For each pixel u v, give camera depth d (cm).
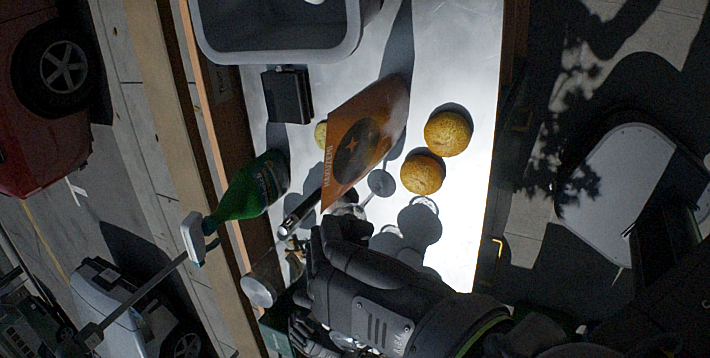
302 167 79.2
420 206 70.1
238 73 74.0
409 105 60.6
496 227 99.3
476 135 57.7
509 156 92.9
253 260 92.8
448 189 65.3
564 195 115.0
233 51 54.5
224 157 77.0
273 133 78.1
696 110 98.4
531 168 141.1
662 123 99.0
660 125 94.7
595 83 113.2
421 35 53.5
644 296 16.3
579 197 112.7
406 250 76.1
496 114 55.5
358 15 42.3
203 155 82.8
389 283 20.8
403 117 59.9
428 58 54.9
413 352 18.3
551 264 157.7
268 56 51.4
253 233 90.7
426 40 53.5
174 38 68.3
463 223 67.4
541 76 121.6
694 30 87.1
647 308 15.7
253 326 113.0
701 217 93.3
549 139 131.7
